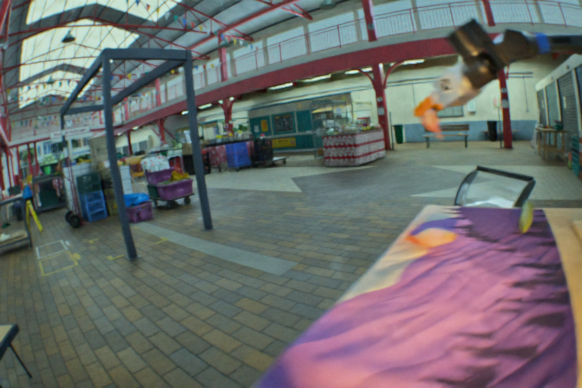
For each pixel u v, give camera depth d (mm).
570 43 344
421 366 269
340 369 292
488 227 621
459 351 275
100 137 4870
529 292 336
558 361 179
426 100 602
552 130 5031
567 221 527
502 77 7995
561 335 217
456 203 2585
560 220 546
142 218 4277
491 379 210
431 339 311
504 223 621
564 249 413
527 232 539
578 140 3482
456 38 445
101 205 4869
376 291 451
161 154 12154
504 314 312
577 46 337
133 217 4162
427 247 583
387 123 11072
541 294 318
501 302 340
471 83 476
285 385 310
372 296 438
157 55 2914
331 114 10580
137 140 30073
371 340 335
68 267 2455
